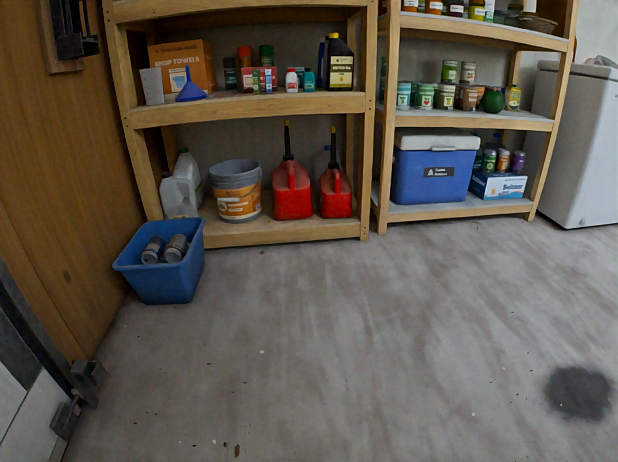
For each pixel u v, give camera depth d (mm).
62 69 669
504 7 1351
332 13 1255
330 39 1029
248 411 683
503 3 1340
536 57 1501
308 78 1064
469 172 1386
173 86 1130
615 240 1332
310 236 1331
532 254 1253
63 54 642
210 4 854
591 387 665
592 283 1051
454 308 990
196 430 628
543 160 1364
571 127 1278
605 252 1239
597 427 563
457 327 914
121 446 566
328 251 1310
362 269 1196
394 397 716
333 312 992
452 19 1004
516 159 1438
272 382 760
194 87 1031
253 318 966
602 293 993
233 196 1258
